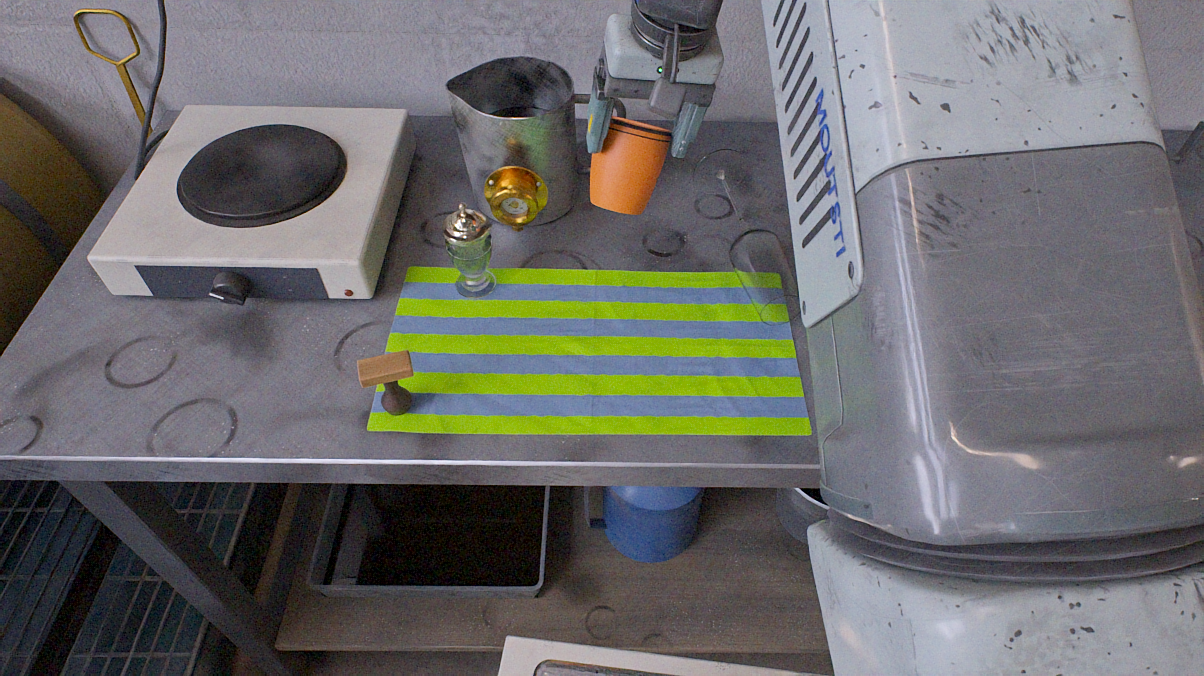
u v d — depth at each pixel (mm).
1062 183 169
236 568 1468
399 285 906
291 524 1482
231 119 995
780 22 224
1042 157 170
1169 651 148
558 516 1482
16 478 772
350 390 805
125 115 1152
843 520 192
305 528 1477
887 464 167
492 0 1018
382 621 1344
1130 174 169
